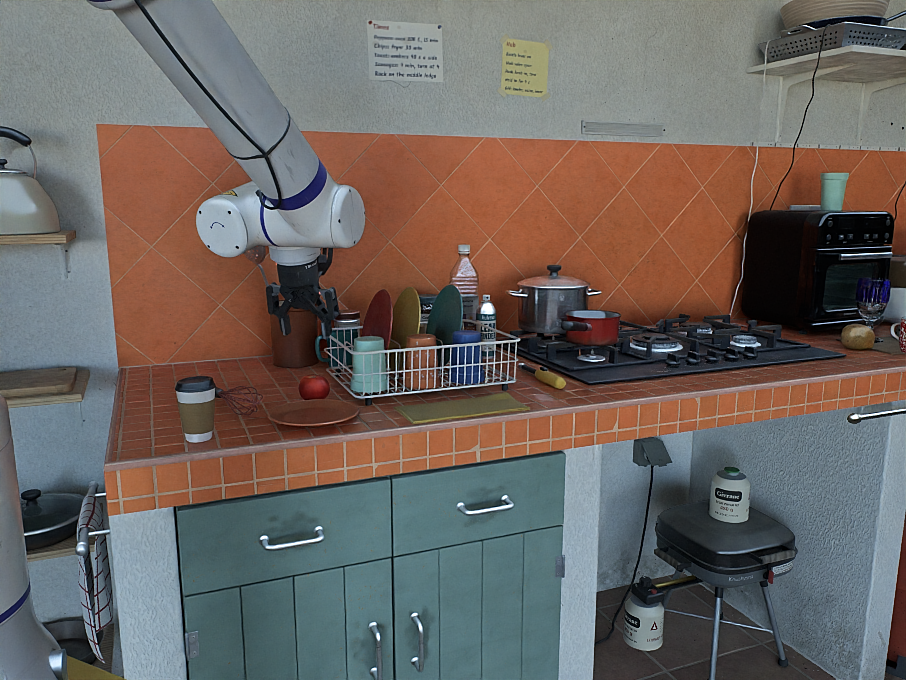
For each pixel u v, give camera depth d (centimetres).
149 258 181.3
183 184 181.2
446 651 146.6
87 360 181.0
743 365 181.8
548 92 214.8
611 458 247.8
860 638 201.5
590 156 222.9
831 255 220.5
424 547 140.5
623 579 259.4
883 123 267.4
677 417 159.2
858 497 198.8
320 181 108.5
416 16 196.4
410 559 139.8
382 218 201.8
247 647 130.5
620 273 234.6
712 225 245.1
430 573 142.0
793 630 223.3
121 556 121.4
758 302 239.9
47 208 156.7
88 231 176.0
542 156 216.8
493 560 147.0
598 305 233.6
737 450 239.5
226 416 142.3
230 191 118.6
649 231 235.9
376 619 139.3
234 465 124.3
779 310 232.5
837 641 208.6
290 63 186.5
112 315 181.3
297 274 136.3
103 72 171.3
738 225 249.2
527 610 152.4
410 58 197.7
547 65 213.1
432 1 197.3
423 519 139.3
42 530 160.9
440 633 145.4
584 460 153.7
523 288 201.0
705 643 226.3
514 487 145.8
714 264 248.3
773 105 247.0
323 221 112.4
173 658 127.9
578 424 149.6
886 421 189.4
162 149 178.0
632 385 165.8
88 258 177.0
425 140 202.5
